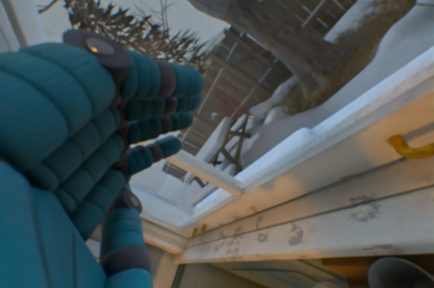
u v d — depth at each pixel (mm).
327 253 208
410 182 167
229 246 397
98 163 64
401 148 152
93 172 62
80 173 57
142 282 62
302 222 254
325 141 206
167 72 54
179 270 745
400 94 154
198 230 580
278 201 310
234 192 333
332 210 225
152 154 102
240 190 333
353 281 336
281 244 268
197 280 762
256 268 617
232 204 368
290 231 265
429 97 136
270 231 303
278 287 764
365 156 192
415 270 233
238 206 367
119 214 84
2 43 225
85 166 59
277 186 277
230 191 334
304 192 270
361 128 172
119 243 73
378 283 240
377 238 168
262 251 296
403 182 172
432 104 139
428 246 141
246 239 354
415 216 152
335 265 317
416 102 141
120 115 64
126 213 86
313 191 268
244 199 338
